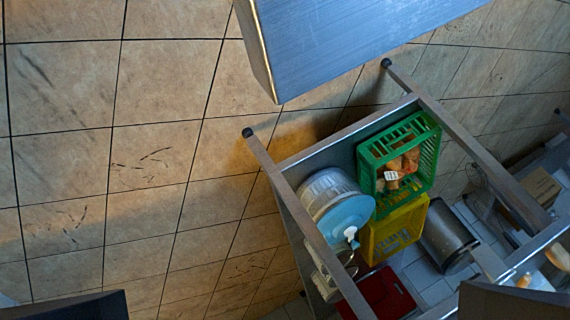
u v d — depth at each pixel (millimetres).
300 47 290
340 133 1581
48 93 1212
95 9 1117
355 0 283
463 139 1469
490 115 2543
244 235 2177
